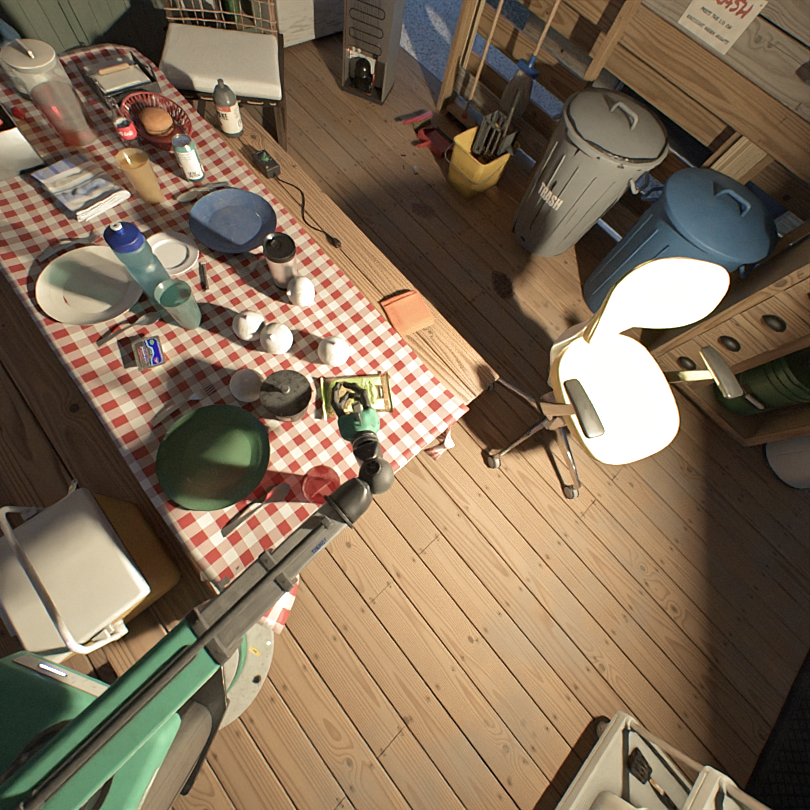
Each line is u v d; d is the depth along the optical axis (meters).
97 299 0.968
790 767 1.485
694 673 1.563
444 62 2.899
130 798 0.588
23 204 1.040
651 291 1.152
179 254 1.052
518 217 2.230
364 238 1.579
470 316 2.055
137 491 1.102
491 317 2.074
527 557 1.632
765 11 1.421
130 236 0.783
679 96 1.834
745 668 1.601
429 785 1.300
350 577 1.498
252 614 0.575
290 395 0.845
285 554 0.619
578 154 1.709
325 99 2.528
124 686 0.516
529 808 1.319
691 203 1.576
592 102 1.736
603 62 1.854
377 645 1.428
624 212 2.204
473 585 1.558
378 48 2.279
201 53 1.790
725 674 1.580
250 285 1.056
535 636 1.523
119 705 0.508
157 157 1.172
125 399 0.885
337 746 1.301
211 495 0.835
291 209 1.576
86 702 0.626
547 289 2.212
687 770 1.433
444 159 2.489
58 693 0.623
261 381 0.901
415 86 2.730
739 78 1.567
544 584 1.602
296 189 1.621
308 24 2.581
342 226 1.585
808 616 1.727
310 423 0.938
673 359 1.945
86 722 0.496
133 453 0.838
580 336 1.493
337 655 1.397
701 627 1.636
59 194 1.047
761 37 1.463
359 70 2.432
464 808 1.293
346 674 1.380
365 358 1.027
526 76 2.105
